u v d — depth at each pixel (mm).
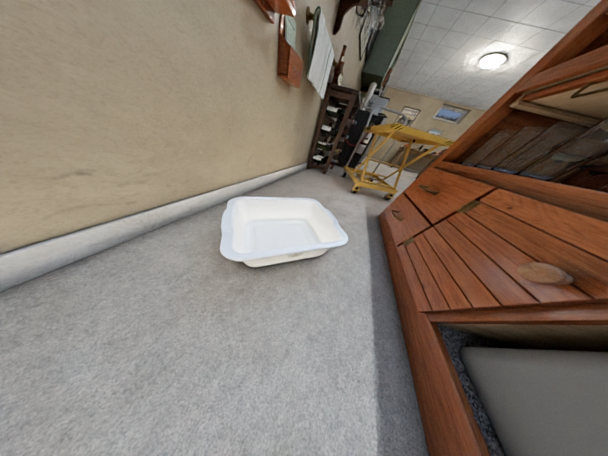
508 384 205
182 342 254
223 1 340
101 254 347
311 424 214
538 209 224
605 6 297
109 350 228
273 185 975
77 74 228
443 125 3849
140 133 323
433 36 1864
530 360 197
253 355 261
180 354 242
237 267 401
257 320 307
